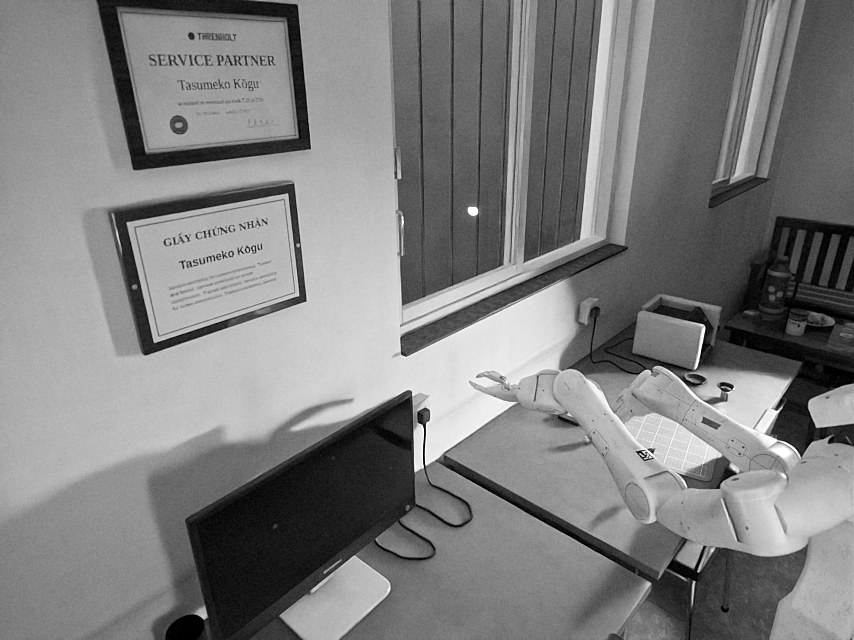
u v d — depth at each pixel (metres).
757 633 2.000
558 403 1.346
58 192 0.829
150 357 0.995
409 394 1.280
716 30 2.477
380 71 1.199
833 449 0.904
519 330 1.907
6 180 0.780
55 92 0.795
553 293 2.014
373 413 1.204
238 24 0.952
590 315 2.199
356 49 1.141
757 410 1.948
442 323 1.647
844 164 3.692
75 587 1.004
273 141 1.049
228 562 0.999
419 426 1.568
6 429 0.859
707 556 1.701
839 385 3.205
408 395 1.278
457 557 1.376
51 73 0.786
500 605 1.250
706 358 2.305
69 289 0.873
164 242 0.943
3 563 0.906
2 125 0.761
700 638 1.986
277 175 1.085
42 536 0.939
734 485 0.876
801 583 1.021
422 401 1.548
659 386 1.427
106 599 1.054
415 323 1.601
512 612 1.234
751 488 0.846
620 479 1.157
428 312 1.652
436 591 1.287
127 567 1.068
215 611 1.005
